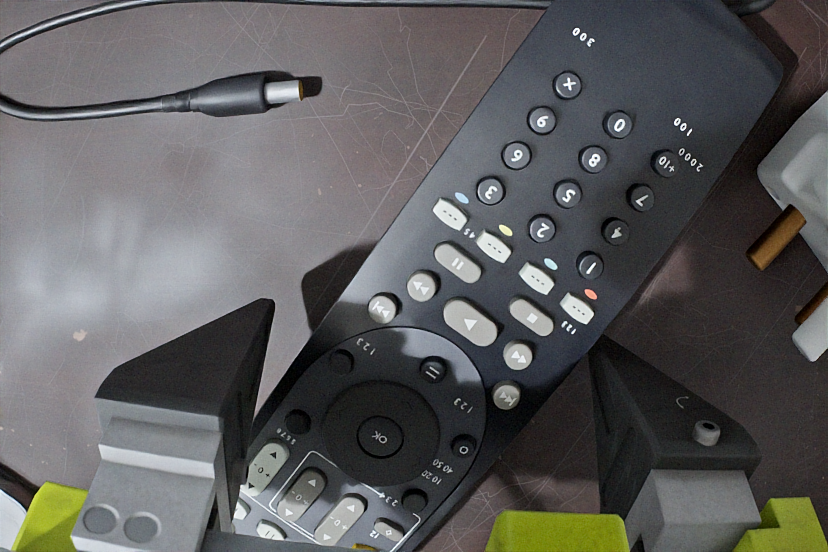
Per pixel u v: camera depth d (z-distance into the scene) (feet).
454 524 0.691
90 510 0.378
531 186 0.506
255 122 0.620
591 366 0.585
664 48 0.468
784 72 0.546
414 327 0.544
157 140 0.635
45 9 0.616
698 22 0.459
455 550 0.699
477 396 0.549
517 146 0.492
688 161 0.488
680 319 0.614
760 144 0.566
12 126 0.649
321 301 0.652
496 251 0.512
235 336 0.527
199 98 0.590
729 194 0.581
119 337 0.688
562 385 0.643
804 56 0.539
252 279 0.655
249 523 0.603
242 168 0.631
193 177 0.639
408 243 0.530
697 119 0.478
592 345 0.533
